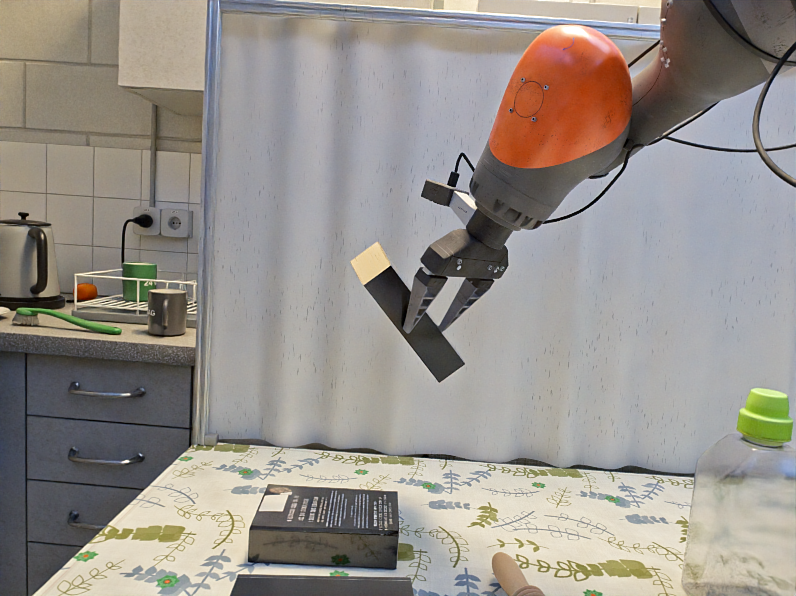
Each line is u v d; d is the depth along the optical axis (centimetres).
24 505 124.8
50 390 121.8
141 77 137.6
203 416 99.0
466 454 102.2
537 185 59.8
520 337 100.5
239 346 102.1
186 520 74.5
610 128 57.0
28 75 171.7
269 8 91.7
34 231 139.6
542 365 102.0
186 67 136.9
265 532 65.6
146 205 173.6
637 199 97.4
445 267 63.5
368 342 101.6
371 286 68.4
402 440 101.5
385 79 96.4
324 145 98.5
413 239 97.8
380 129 97.3
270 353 101.8
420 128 96.0
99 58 170.3
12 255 141.1
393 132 97.2
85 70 170.8
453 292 100.2
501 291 98.8
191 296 175.9
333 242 100.2
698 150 96.4
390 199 98.3
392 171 97.8
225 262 99.9
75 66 170.8
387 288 68.9
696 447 102.1
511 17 91.1
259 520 67.3
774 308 99.0
